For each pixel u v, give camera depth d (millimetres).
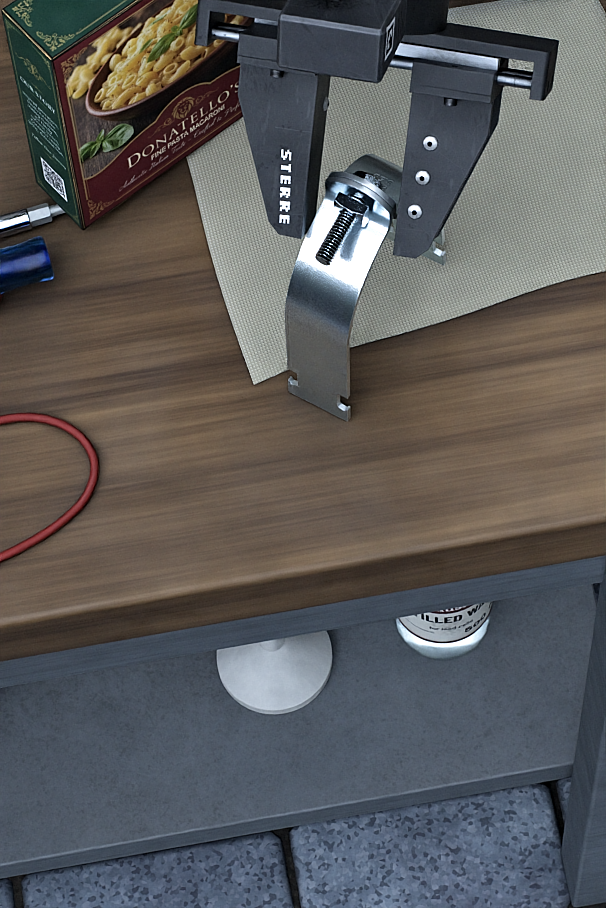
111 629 1197
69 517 1189
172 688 1816
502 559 1201
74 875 1952
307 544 1182
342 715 1802
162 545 1184
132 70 1179
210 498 1193
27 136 1224
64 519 1188
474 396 1209
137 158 1233
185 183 1263
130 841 1772
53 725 1808
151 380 1219
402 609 1349
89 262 1247
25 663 1328
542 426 1201
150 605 1180
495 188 1253
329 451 1200
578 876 1851
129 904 1941
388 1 1017
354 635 1826
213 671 1820
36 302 1239
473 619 1759
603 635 1498
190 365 1222
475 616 1757
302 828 1958
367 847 1950
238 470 1198
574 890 1888
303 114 1103
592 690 1590
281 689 1791
